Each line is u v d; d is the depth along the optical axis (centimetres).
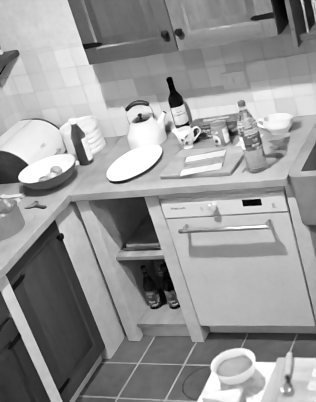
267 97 400.7
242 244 380.6
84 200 395.3
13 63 441.6
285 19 354.1
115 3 364.3
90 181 403.1
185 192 371.9
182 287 408.6
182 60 405.5
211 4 349.0
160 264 446.2
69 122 412.3
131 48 373.9
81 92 436.8
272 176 354.3
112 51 378.2
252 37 350.7
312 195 350.3
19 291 366.8
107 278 423.1
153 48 370.0
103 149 433.9
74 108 444.1
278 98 398.9
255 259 382.8
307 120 393.7
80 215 411.7
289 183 354.0
